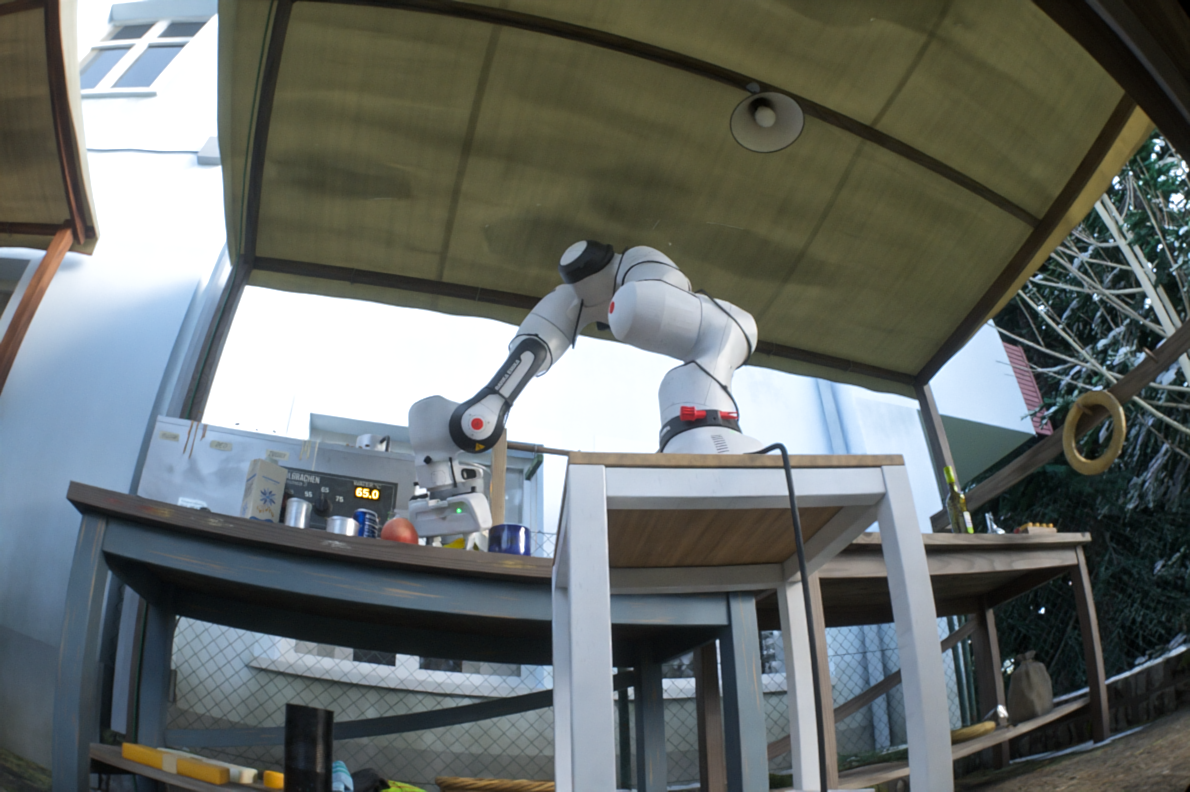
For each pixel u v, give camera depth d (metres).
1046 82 1.643
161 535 1.016
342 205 2.060
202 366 1.846
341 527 1.195
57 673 0.784
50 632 1.330
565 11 1.596
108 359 1.853
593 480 0.678
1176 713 1.168
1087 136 1.823
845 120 1.854
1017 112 1.767
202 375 1.842
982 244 2.308
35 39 1.251
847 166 2.035
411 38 1.620
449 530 1.255
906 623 0.625
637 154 1.983
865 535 1.467
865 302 2.542
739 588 1.007
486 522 1.229
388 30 1.590
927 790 0.511
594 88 1.802
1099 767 1.052
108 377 1.822
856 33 1.603
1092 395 1.700
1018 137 1.854
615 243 2.257
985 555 1.621
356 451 1.484
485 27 1.623
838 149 1.985
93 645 0.879
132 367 1.876
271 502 1.260
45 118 1.508
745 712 1.186
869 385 2.925
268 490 1.264
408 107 1.792
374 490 1.444
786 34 1.635
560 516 0.812
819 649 1.308
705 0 1.563
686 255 2.313
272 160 1.888
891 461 0.723
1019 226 2.230
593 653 0.581
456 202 2.083
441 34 1.623
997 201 2.084
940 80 1.712
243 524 1.053
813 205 2.154
